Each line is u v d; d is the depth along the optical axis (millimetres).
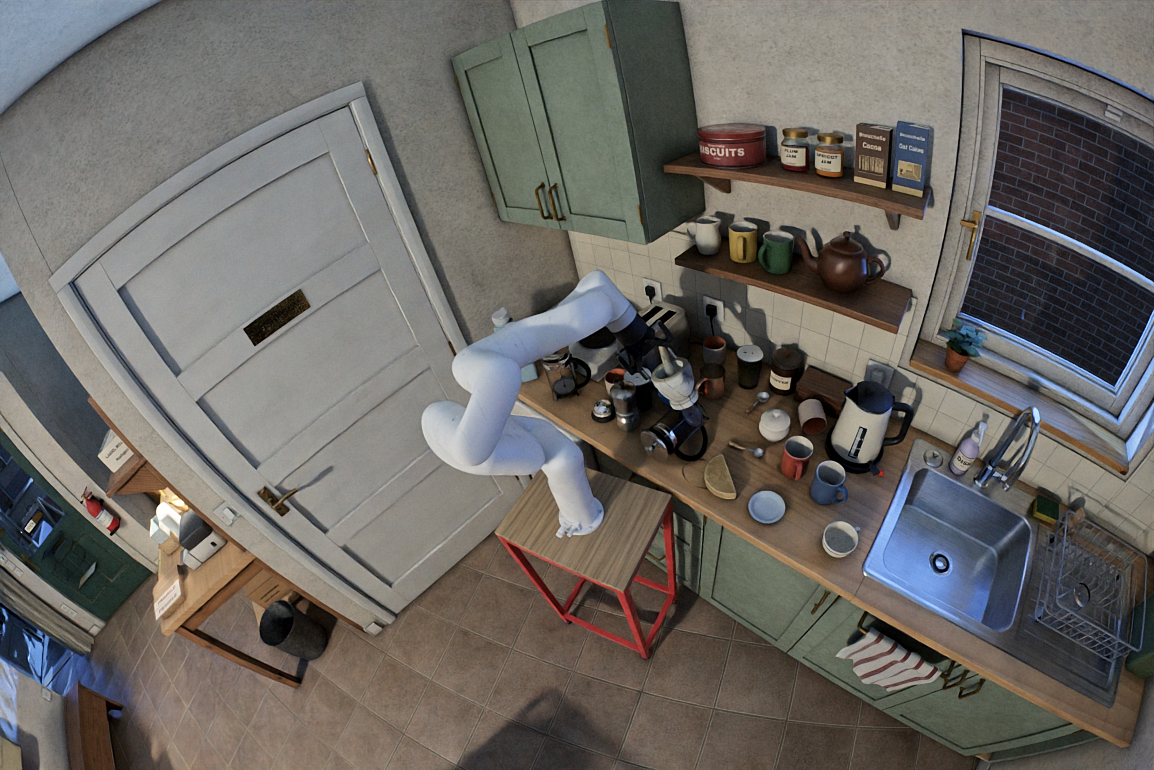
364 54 914
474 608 1884
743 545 1124
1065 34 213
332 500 1464
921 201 622
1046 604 506
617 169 983
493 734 1414
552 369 1387
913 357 950
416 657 1724
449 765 1317
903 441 1041
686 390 989
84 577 1722
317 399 1295
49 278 502
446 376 1634
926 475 965
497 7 1093
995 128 536
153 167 643
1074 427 615
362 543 1633
